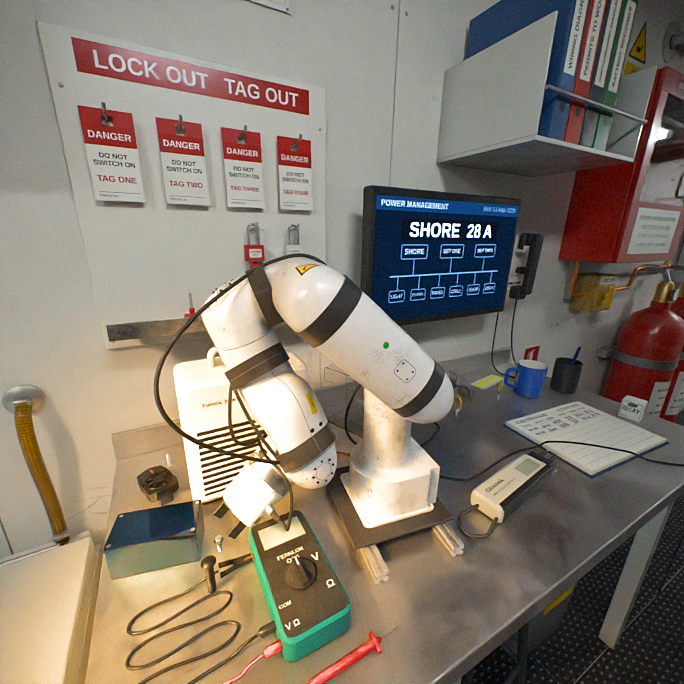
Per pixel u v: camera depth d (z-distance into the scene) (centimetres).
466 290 97.2
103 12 54.9
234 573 48.8
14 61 51.8
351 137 80.3
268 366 41.7
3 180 54.8
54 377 65.4
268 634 40.0
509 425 86.6
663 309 154.0
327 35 71.7
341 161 80.7
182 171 63.7
